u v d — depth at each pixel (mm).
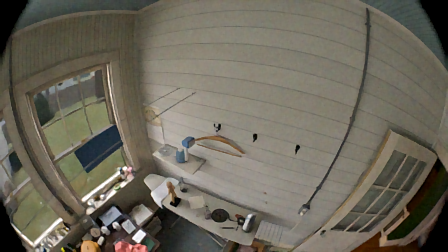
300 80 758
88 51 747
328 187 924
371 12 334
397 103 459
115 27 880
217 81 992
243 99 967
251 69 860
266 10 654
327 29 552
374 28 378
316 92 740
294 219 1216
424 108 289
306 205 1059
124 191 1455
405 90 388
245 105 978
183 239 1667
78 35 590
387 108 518
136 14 986
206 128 1204
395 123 504
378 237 1062
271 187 1167
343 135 746
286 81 798
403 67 345
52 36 363
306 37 634
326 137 809
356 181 787
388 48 374
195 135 1291
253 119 994
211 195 1474
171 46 1023
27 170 318
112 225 1016
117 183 1359
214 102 1072
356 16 413
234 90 967
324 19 532
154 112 1415
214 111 1103
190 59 1006
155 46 1087
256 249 1552
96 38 763
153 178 1592
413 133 408
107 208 1200
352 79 599
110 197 1194
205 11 796
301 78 750
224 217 1242
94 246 636
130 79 1270
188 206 1322
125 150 1436
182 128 1328
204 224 1159
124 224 1091
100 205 1058
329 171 858
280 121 916
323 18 532
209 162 1357
